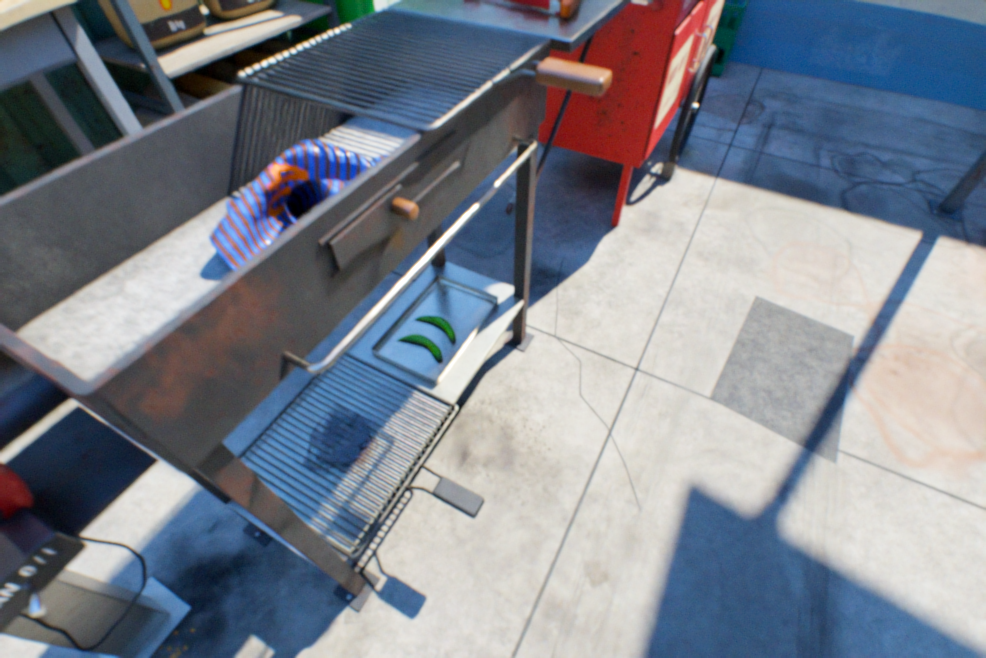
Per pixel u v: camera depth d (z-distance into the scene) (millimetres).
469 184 795
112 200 625
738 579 1094
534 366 1491
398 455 1064
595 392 1429
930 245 1888
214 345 452
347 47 808
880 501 1213
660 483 1244
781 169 2255
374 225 594
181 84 1867
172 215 703
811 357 1516
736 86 2873
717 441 1323
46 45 1170
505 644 1011
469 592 1076
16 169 1622
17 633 738
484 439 1327
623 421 1365
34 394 471
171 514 1187
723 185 2162
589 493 1227
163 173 669
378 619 1040
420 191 671
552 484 1243
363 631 1025
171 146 666
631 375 1470
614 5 998
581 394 1424
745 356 1517
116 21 1523
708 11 1729
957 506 1204
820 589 1080
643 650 1004
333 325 606
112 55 1601
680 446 1314
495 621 1039
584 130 1691
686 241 1896
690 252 1852
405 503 1209
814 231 1944
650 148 1684
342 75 731
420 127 622
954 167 2278
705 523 1177
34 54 1156
